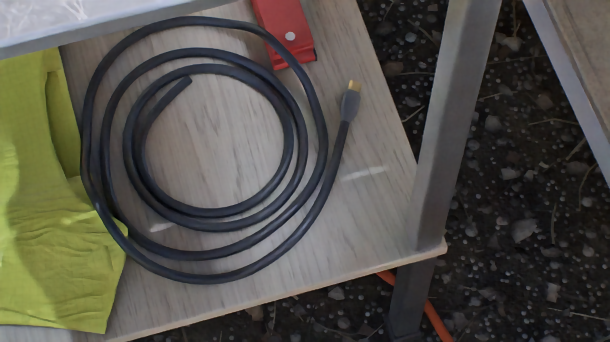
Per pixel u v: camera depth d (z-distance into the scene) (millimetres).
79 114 1089
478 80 826
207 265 1034
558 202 1292
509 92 1335
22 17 609
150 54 1113
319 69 1109
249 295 1024
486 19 765
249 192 1061
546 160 1311
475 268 1261
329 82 1104
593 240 1276
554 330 1237
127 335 1010
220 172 1068
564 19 1101
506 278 1257
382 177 1067
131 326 1013
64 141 1071
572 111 1334
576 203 1292
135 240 1037
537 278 1251
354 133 1084
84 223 1011
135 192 1060
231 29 1124
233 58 1104
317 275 1032
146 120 1079
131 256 1008
